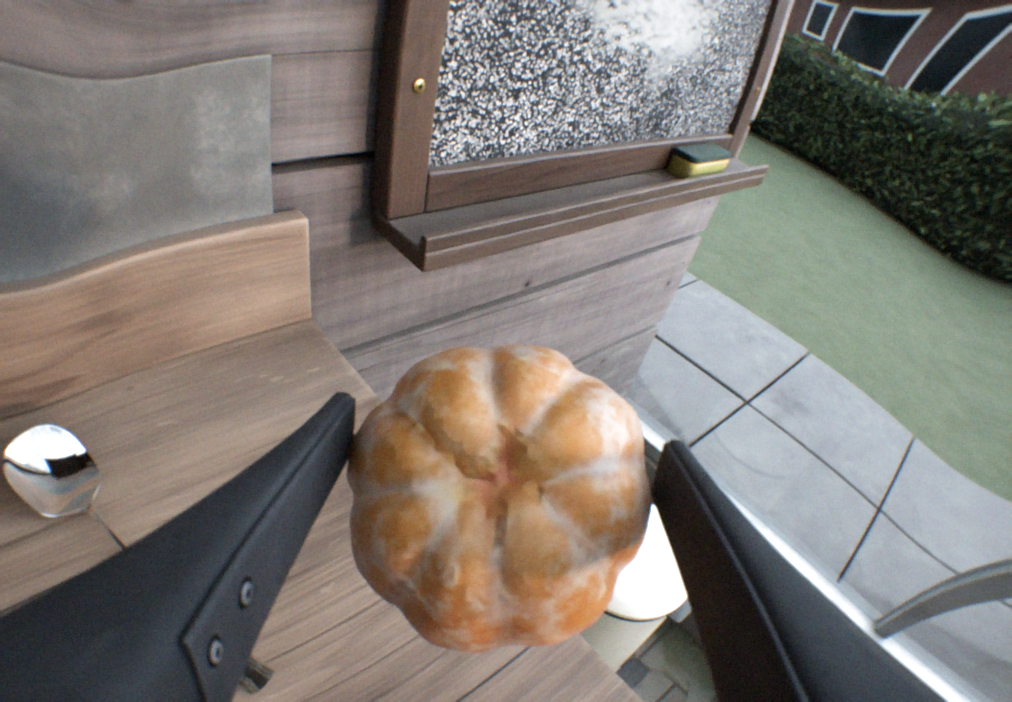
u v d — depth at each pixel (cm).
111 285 31.2
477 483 10.4
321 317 47.7
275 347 40.9
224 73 29.8
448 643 10.5
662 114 59.5
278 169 38.3
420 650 26.6
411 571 9.9
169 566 6.0
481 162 45.9
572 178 54.3
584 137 53.3
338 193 41.5
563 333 79.5
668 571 92.1
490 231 43.0
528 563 9.6
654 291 92.0
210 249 34.9
